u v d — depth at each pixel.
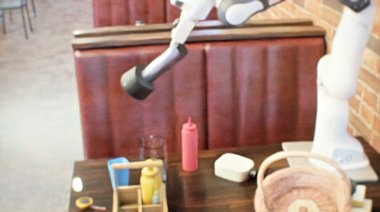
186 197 1.678
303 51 2.342
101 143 2.321
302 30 2.347
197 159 1.916
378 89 1.903
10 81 4.989
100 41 2.224
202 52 2.279
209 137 2.405
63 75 5.113
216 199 1.663
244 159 1.823
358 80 2.074
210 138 2.402
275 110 2.402
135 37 2.257
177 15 4.081
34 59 5.652
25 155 3.538
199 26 2.445
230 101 2.356
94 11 3.999
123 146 2.342
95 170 1.848
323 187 1.550
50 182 3.200
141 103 2.306
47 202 2.986
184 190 1.718
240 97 2.364
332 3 2.268
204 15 1.640
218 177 1.793
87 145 2.319
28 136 3.822
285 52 2.329
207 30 2.348
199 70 2.294
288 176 1.572
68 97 4.552
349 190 1.380
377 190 1.680
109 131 2.318
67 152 3.578
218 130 2.388
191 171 1.834
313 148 1.853
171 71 2.281
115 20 4.020
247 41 2.327
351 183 1.535
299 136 2.467
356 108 2.115
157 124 2.337
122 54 2.222
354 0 1.521
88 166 1.875
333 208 1.499
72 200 1.664
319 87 1.789
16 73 5.215
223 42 2.314
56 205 2.957
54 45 6.163
